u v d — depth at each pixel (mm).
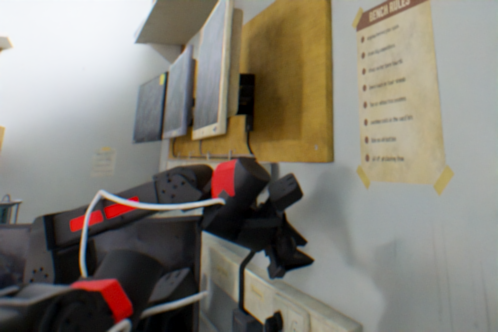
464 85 529
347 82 756
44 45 1987
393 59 654
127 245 910
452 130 532
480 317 447
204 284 1260
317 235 754
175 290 422
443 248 509
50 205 1808
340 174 725
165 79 1579
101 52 2153
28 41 1946
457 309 475
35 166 1817
